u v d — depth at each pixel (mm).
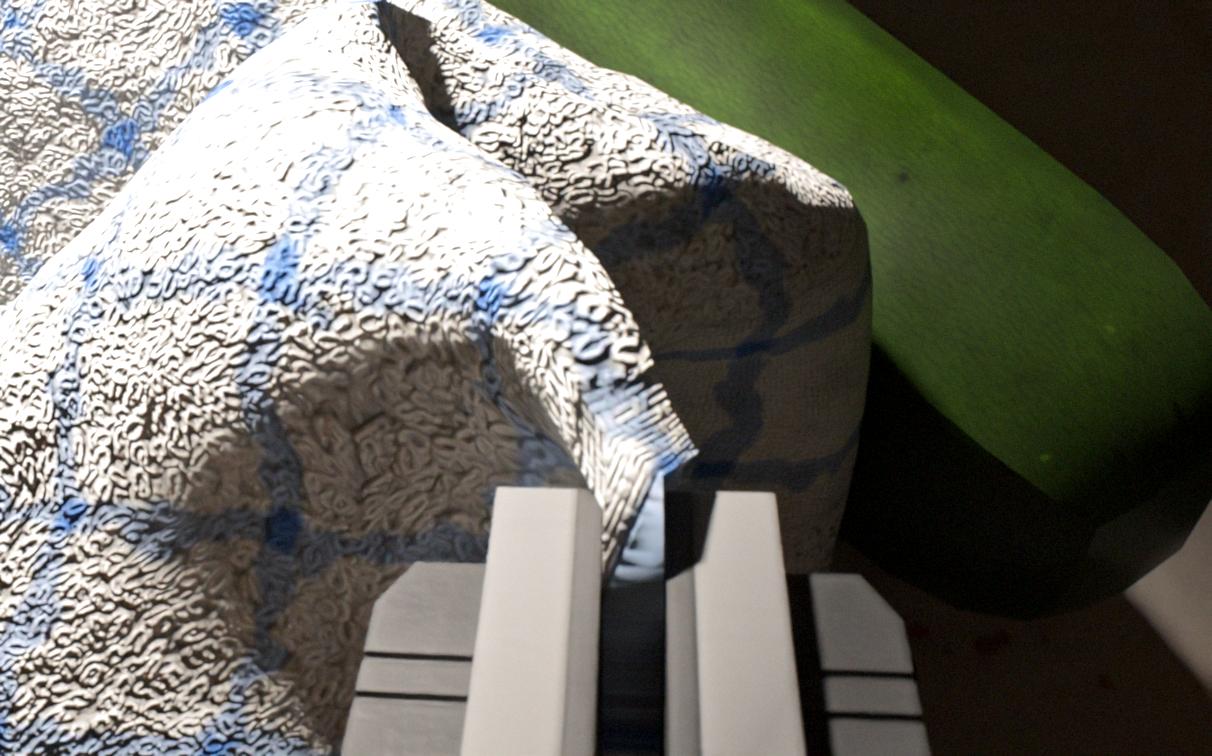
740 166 179
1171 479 189
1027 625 238
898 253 200
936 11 274
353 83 155
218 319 146
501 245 131
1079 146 267
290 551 145
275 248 143
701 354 187
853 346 190
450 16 213
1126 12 277
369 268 137
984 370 194
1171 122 269
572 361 124
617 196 175
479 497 136
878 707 107
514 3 223
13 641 158
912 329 198
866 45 216
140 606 152
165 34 225
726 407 193
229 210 148
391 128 150
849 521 210
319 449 141
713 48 215
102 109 229
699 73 214
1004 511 193
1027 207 201
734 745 99
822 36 215
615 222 175
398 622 121
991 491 194
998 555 196
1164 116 270
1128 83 272
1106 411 189
